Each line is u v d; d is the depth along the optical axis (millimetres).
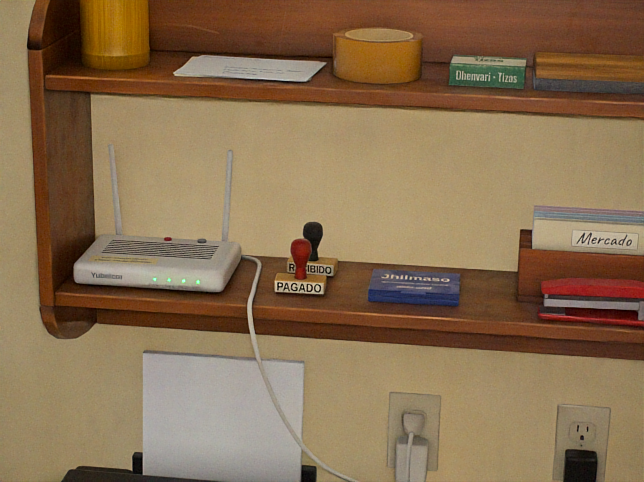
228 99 1830
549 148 1793
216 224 1885
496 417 1917
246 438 1901
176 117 1847
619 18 1718
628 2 1711
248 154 1849
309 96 1623
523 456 1930
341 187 1846
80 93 1804
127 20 1679
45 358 1982
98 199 1897
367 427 1948
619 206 1804
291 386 1876
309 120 1824
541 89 1624
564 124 1781
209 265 1750
